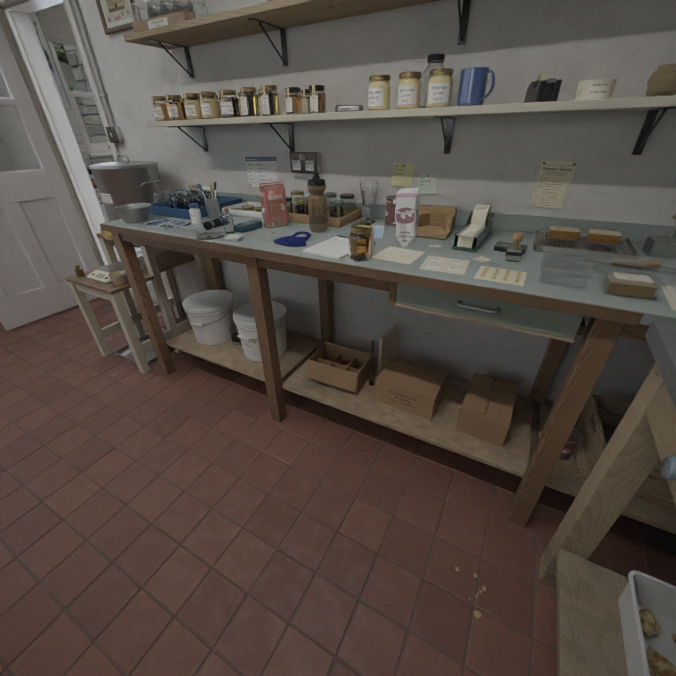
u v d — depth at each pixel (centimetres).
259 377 168.7
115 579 111.2
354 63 130.3
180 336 204.2
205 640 97.4
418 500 132.3
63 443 160.9
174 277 252.7
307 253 111.7
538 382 146.4
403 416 143.6
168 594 107.2
